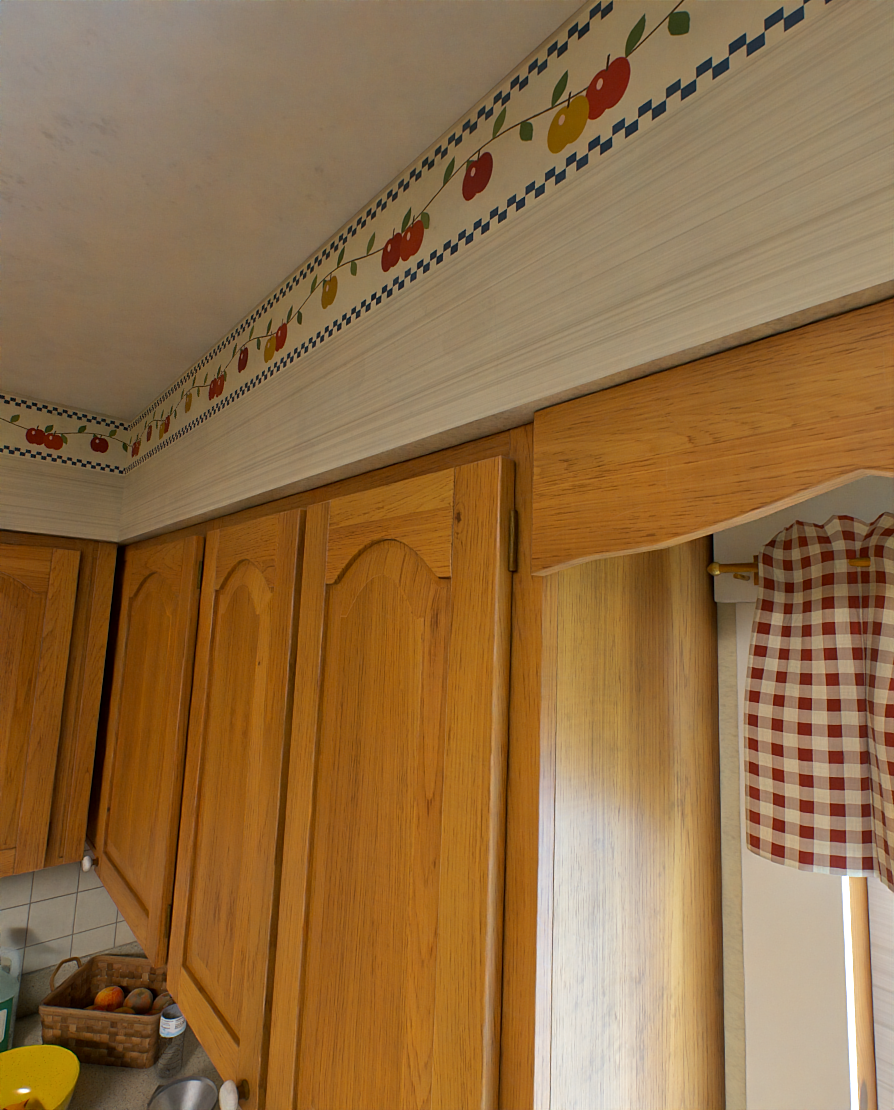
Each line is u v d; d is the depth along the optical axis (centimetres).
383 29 47.4
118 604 149.6
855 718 50.2
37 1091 121.8
